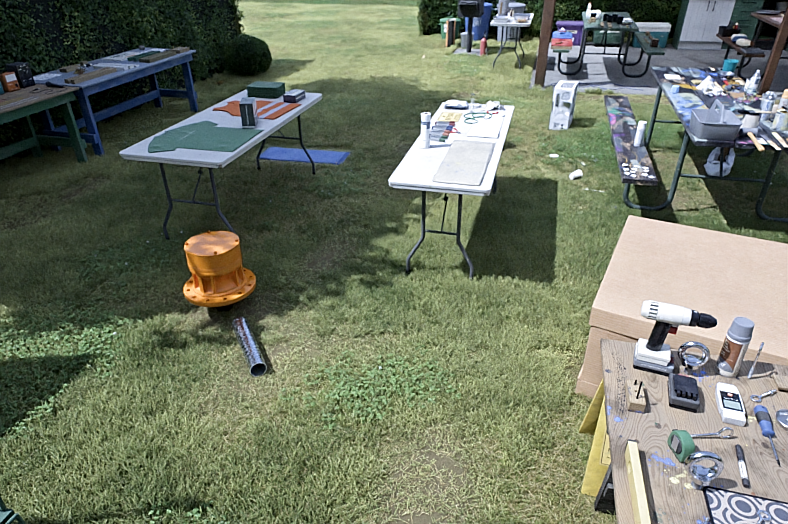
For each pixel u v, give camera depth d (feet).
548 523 7.253
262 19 48.201
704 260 9.600
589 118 22.326
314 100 16.303
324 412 8.774
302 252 13.220
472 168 11.383
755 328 7.927
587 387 9.072
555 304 11.241
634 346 6.439
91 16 21.042
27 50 18.778
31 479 7.836
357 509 7.382
